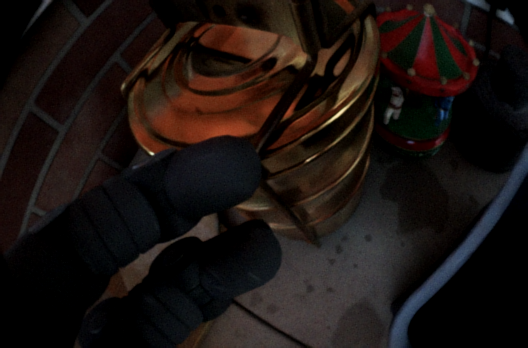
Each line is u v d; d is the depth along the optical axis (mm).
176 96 114
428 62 158
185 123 105
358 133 118
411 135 228
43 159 246
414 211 251
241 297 268
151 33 324
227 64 112
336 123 87
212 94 106
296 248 274
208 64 116
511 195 114
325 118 84
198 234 284
